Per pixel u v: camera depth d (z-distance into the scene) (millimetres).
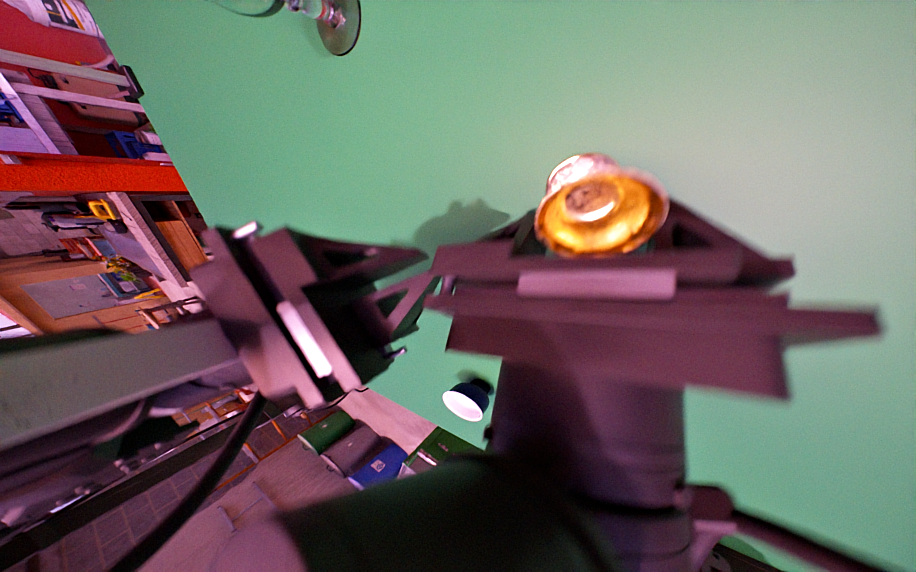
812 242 175
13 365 67
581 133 212
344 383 100
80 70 536
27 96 1574
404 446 3318
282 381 106
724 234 85
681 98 176
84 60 2430
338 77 307
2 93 1482
